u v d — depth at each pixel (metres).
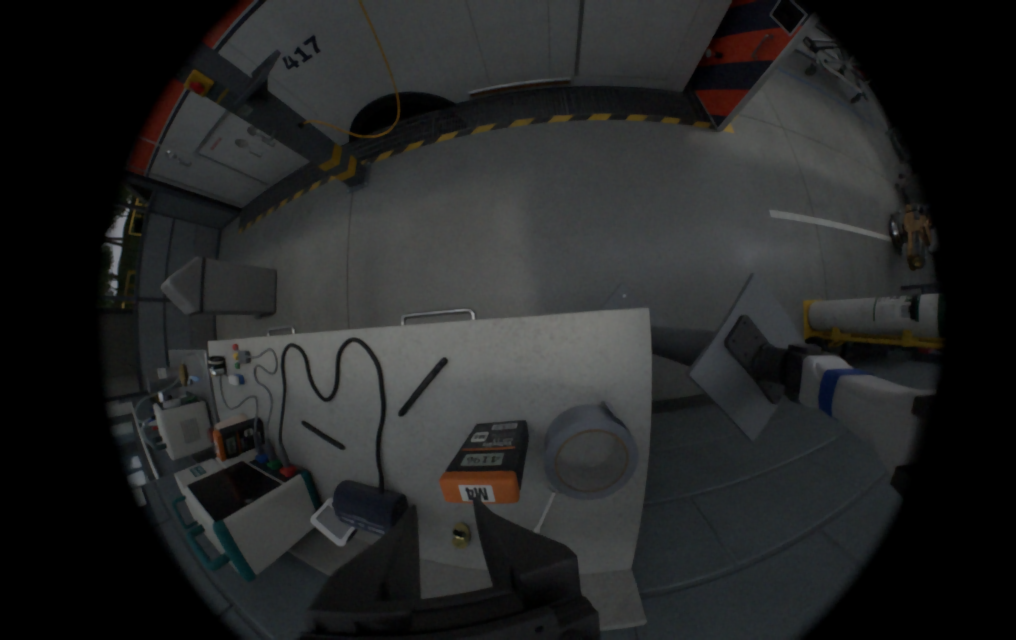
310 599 0.170
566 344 0.275
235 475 0.235
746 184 0.980
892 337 0.398
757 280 0.310
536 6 0.585
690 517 0.358
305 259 1.324
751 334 0.304
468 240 1.175
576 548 0.275
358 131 1.198
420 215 1.207
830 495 0.213
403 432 0.303
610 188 1.087
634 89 1.051
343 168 1.062
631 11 0.556
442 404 0.295
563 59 0.899
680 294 1.052
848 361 0.803
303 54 0.527
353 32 0.538
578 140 1.101
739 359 0.307
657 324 1.057
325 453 0.326
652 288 1.070
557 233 1.122
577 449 0.275
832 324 0.741
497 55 0.865
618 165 1.078
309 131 0.765
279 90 0.649
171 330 1.008
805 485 0.284
